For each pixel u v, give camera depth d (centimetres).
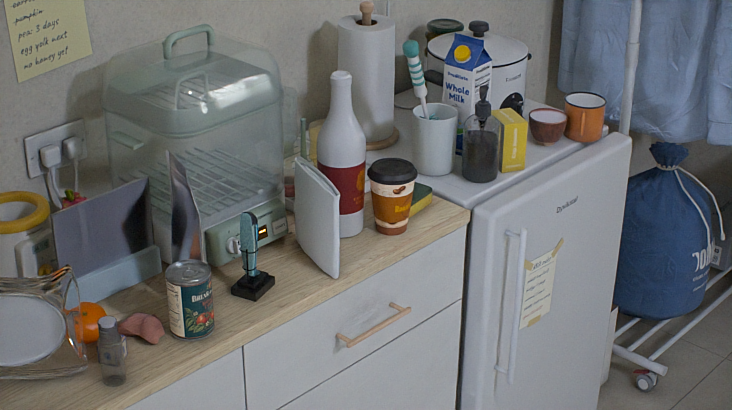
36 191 191.7
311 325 181.8
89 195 200.6
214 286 180.9
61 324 155.3
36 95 185.3
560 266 228.5
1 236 170.4
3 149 183.8
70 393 155.3
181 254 172.4
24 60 181.1
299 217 189.3
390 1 243.4
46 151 187.1
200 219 167.9
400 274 195.2
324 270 184.8
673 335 319.6
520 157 217.3
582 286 238.9
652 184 298.6
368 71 219.7
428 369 212.1
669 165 297.3
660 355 310.7
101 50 192.2
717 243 329.9
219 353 167.2
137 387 157.0
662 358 309.4
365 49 217.6
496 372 223.3
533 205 212.5
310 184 182.8
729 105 261.0
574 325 242.2
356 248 191.9
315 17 228.2
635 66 266.3
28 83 183.3
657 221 293.7
